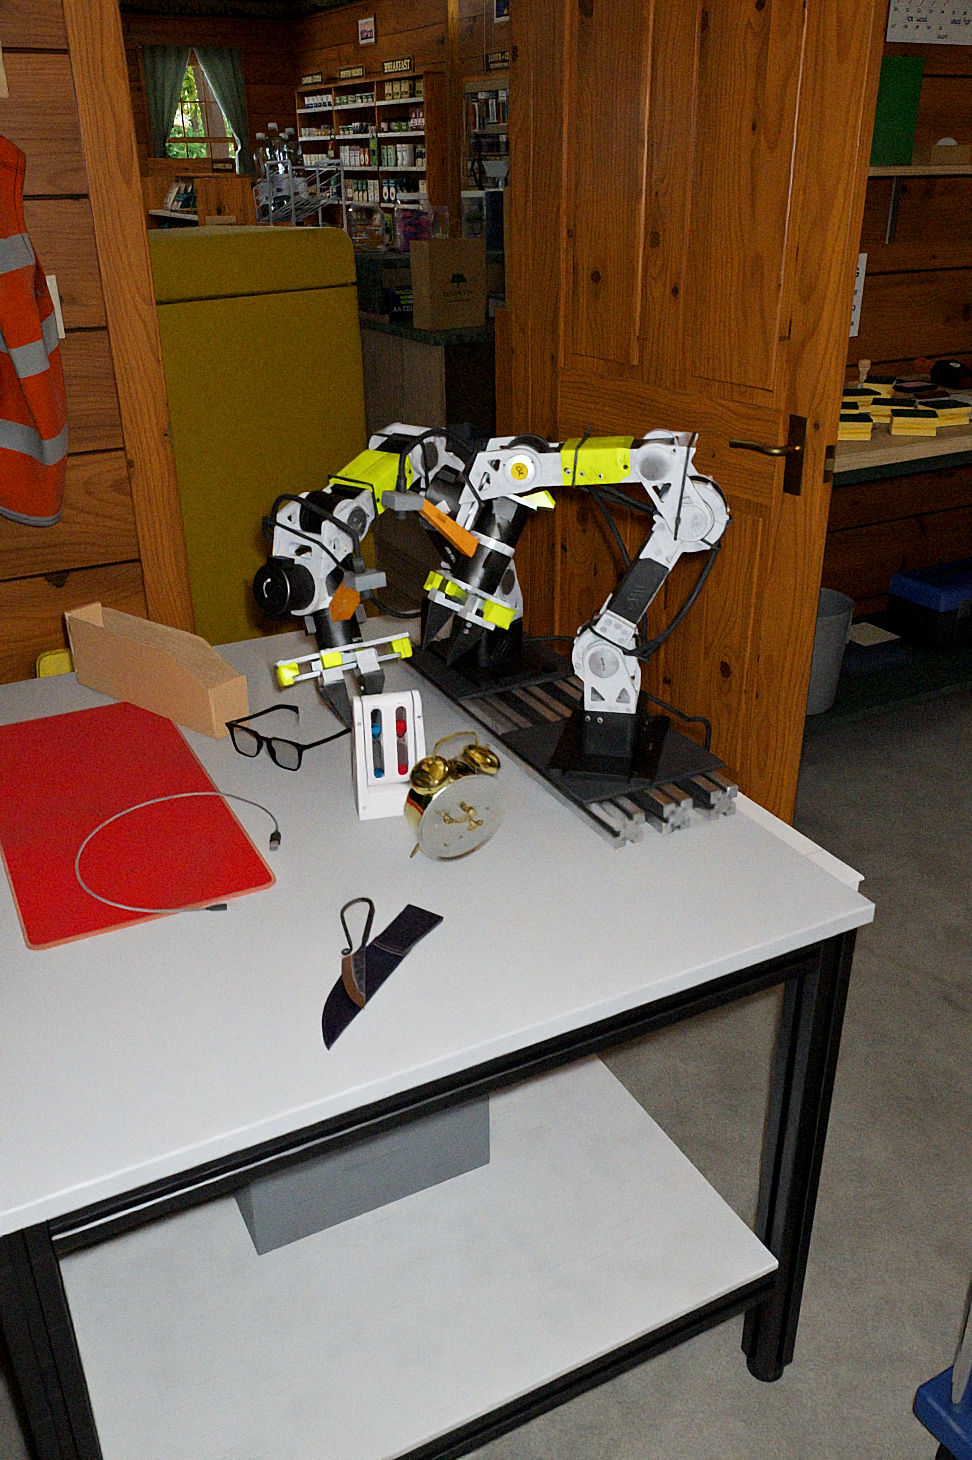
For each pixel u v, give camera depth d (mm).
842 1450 1491
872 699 3070
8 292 2043
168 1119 987
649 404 2480
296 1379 1330
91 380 2338
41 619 2465
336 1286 1439
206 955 1190
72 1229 951
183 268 2762
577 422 2688
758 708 2441
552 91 2481
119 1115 991
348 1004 1104
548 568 2923
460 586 1409
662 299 2372
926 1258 1749
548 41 2453
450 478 1374
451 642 1370
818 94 1960
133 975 1161
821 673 2934
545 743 1508
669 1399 1555
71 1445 1052
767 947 1203
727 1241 1493
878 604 3688
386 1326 1389
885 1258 1750
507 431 3299
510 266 2846
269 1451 1256
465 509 1365
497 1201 1554
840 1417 1530
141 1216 976
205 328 2845
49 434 2167
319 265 3022
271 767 1556
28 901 1272
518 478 1328
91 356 2321
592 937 1211
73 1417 1026
